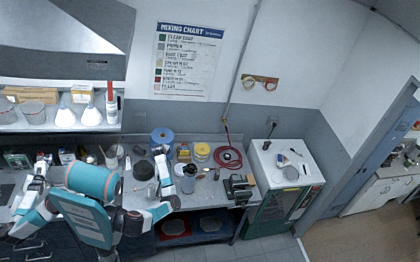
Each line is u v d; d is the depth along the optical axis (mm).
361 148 2024
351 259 3012
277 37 1755
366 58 1952
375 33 1856
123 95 1533
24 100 1140
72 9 801
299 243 2904
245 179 1898
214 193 1869
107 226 951
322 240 3054
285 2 1578
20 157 1248
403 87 1671
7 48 695
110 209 1026
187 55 1580
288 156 2344
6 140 1349
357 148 2073
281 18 1656
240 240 2653
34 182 1196
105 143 1748
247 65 1833
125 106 1648
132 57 1429
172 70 1611
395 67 1726
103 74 925
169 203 1368
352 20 1868
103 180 924
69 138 1565
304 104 2362
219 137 2208
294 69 2025
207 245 2469
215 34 1554
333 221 3328
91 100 1360
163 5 1290
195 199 1771
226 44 1646
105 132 1714
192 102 1874
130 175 1673
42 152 1321
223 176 2009
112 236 1059
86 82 1388
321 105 2454
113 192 955
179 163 1882
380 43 1824
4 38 686
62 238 1426
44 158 1292
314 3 1655
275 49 1823
